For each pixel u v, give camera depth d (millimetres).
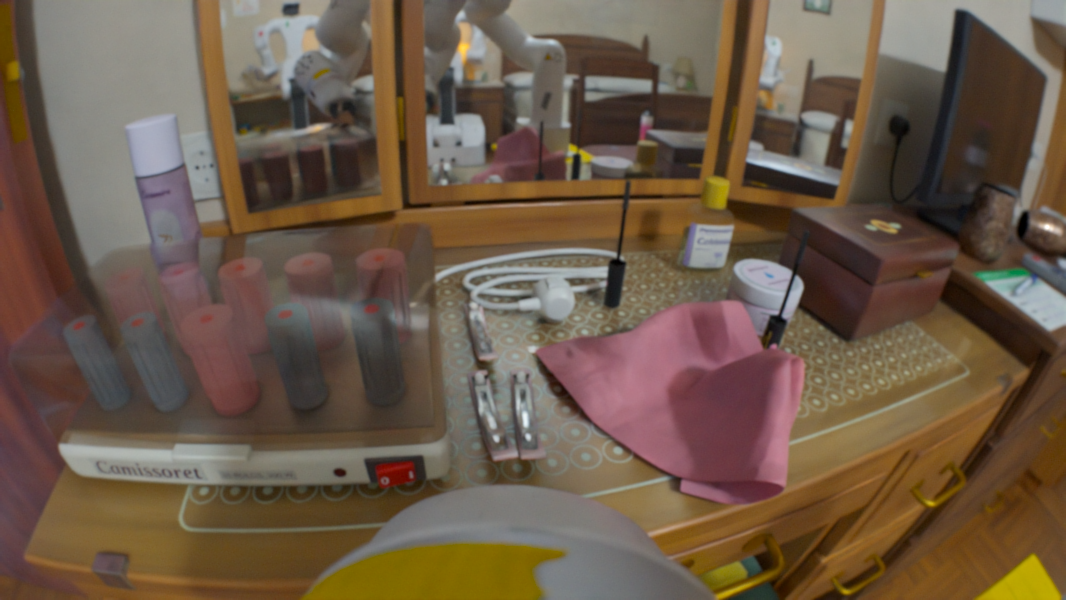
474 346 388
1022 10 569
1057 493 825
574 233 600
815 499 301
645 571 51
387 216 537
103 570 181
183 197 360
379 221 538
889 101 619
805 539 436
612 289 447
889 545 503
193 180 479
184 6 388
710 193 485
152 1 373
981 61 441
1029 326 373
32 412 409
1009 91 493
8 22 234
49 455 447
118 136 434
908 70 603
